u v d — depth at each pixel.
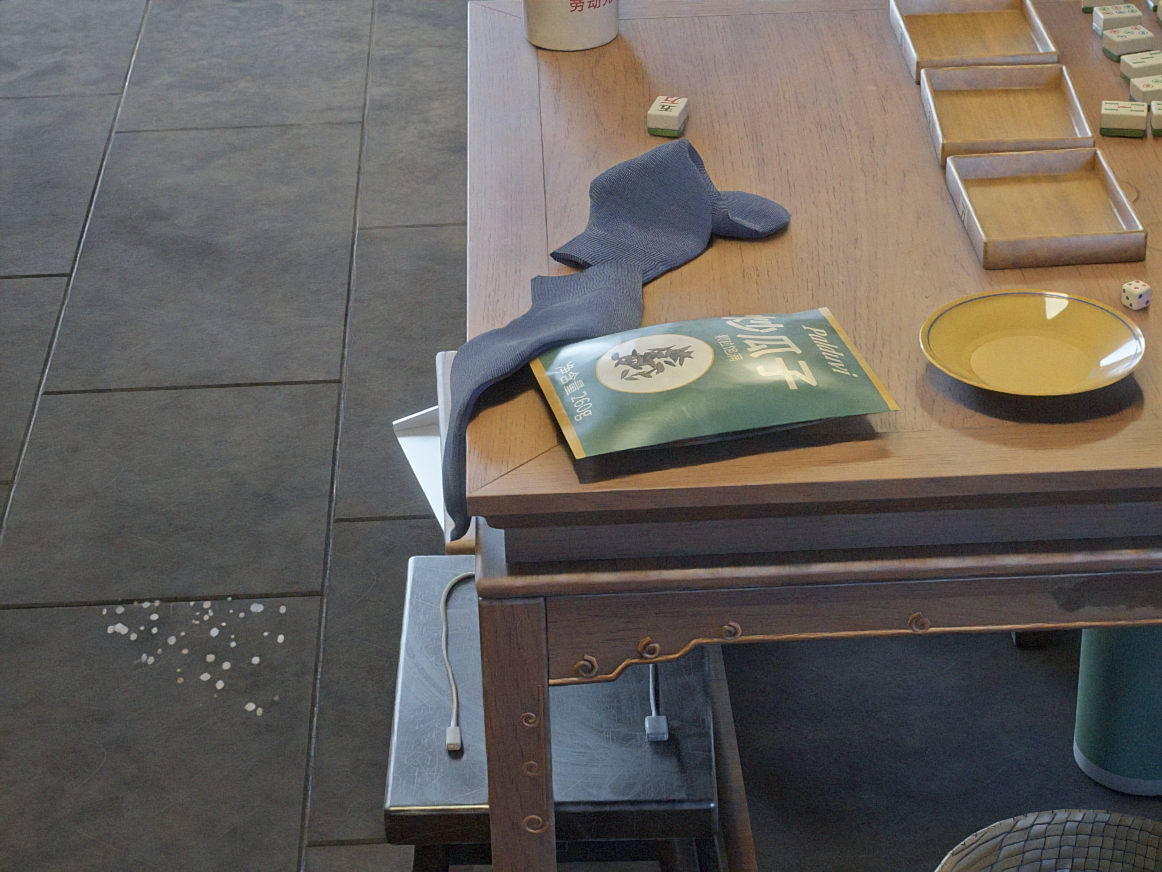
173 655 2.942
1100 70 2.308
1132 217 2.013
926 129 2.213
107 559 3.111
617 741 2.032
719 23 2.424
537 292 1.963
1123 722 2.646
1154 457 1.759
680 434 1.754
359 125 4.147
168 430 3.361
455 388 1.861
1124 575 1.791
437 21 4.507
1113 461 1.756
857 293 1.969
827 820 2.666
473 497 1.743
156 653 2.946
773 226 2.043
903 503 1.768
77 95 4.284
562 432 1.809
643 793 1.977
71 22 4.550
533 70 2.342
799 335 1.840
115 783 2.750
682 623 1.802
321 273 3.720
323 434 3.342
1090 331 1.880
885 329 1.920
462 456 1.813
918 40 2.362
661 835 1.980
